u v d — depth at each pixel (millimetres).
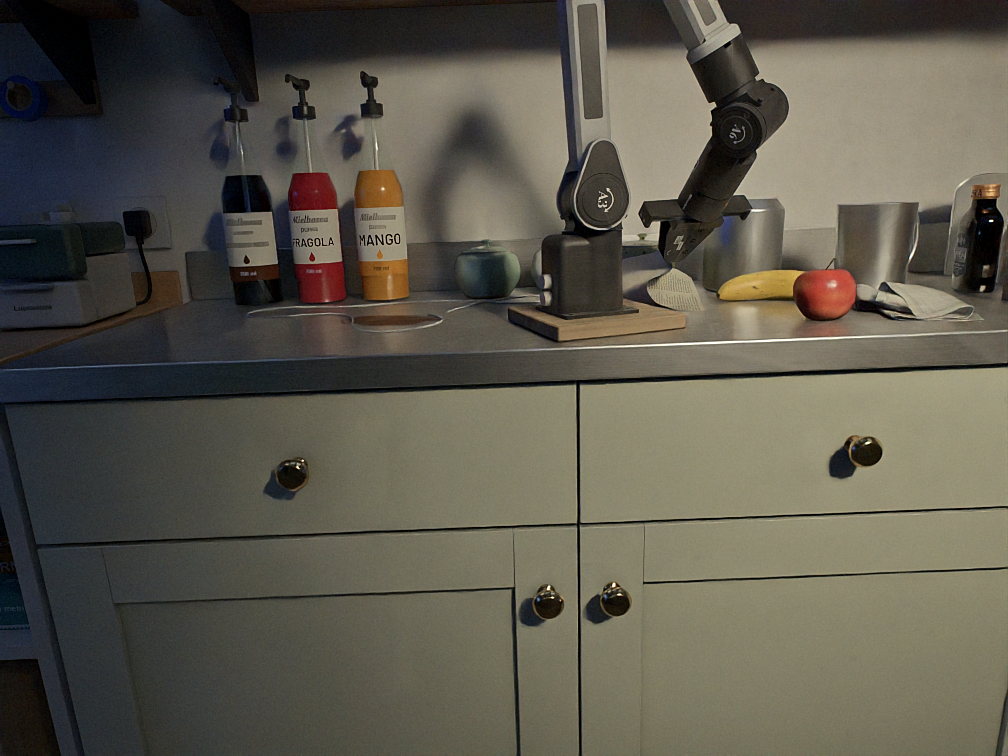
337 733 800
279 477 675
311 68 1059
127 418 690
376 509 719
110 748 792
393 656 774
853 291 732
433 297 1055
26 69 1054
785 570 744
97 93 1054
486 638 770
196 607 755
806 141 1096
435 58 1057
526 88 1070
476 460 706
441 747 807
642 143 1093
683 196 830
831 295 723
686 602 761
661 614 765
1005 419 702
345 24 1044
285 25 1043
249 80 1026
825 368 674
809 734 809
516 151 1094
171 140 1083
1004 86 1078
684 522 730
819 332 688
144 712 789
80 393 671
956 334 667
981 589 762
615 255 735
